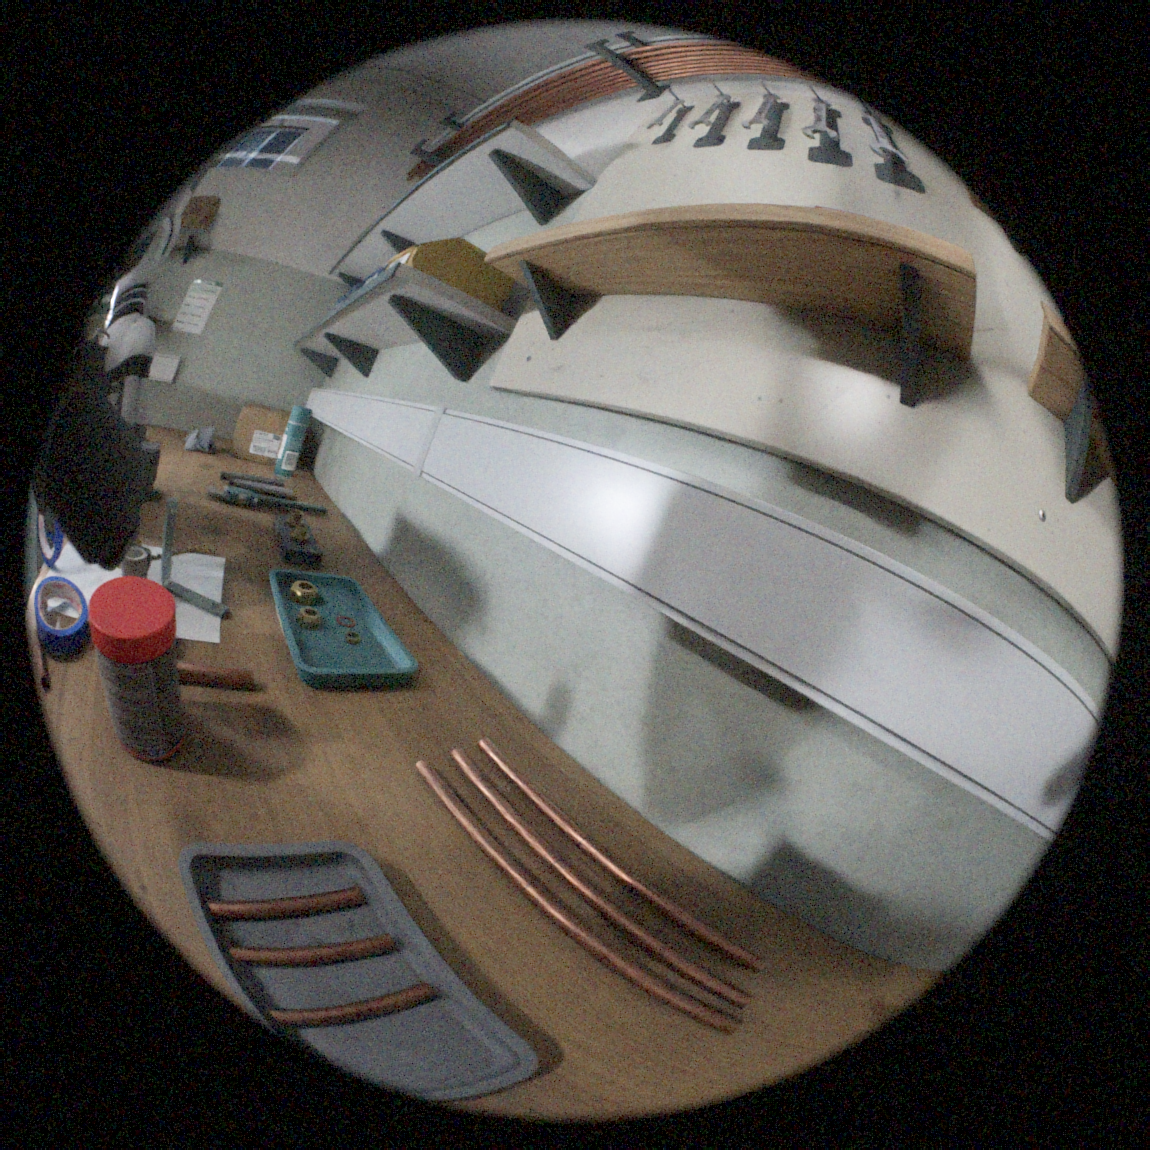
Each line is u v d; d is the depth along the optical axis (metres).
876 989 0.092
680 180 0.323
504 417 0.505
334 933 0.115
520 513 0.404
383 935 0.126
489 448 0.449
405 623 0.508
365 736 0.287
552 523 0.376
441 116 0.879
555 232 0.287
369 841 0.194
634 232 0.240
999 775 0.116
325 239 1.008
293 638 0.322
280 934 0.093
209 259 0.669
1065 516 0.101
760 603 0.253
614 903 0.214
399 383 0.757
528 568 0.447
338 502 0.904
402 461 0.599
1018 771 0.103
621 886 0.232
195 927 0.052
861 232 0.124
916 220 0.148
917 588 0.185
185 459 0.685
